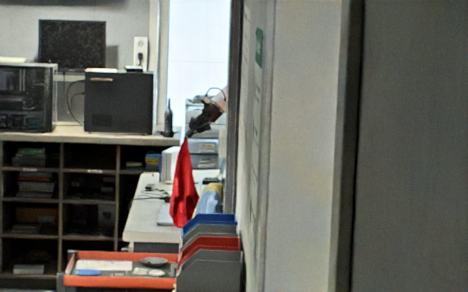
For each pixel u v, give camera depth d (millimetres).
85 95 7562
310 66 1924
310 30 1916
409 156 658
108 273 4796
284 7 1910
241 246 3032
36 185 7839
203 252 2771
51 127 7525
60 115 8145
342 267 884
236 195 3552
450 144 551
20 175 7849
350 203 877
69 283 4612
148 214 5442
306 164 1945
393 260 699
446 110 563
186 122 7594
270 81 1930
